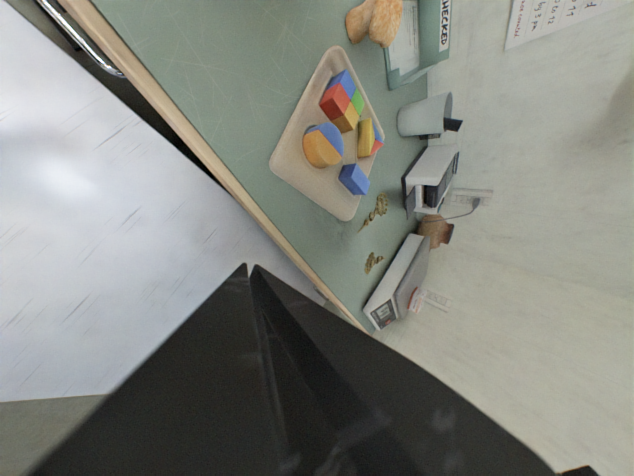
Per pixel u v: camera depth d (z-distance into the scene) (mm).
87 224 201
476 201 502
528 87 296
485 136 400
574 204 368
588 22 211
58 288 195
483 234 605
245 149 158
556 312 470
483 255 672
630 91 226
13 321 174
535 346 446
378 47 239
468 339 533
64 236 189
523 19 244
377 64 249
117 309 245
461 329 560
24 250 169
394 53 263
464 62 330
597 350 385
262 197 186
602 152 287
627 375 338
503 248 586
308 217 242
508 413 389
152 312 281
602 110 256
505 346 477
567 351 409
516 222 493
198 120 126
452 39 316
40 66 145
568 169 336
